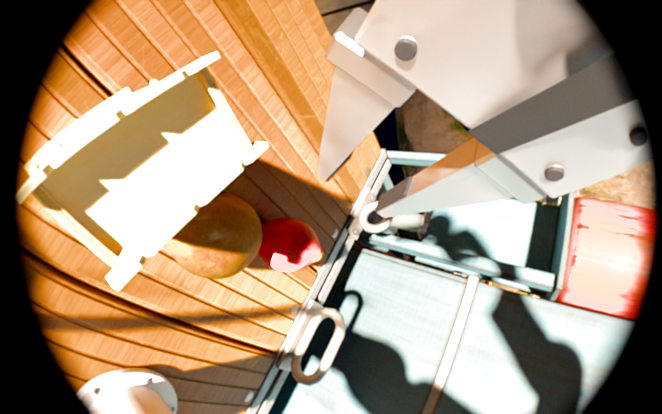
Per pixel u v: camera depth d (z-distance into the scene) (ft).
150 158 0.404
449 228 2.748
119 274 0.375
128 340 0.814
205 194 0.460
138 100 0.348
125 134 0.370
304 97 1.267
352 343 2.009
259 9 0.987
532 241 2.329
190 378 1.017
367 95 0.336
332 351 1.367
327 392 1.877
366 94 0.336
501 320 1.683
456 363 1.657
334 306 2.238
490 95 0.239
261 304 1.268
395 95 0.311
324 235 1.555
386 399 1.703
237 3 0.913
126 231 0.392
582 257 1.758
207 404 1.089
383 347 1.903
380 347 1.911
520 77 0.214
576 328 1.461
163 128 0.411
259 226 0.913
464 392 1.546
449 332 1.779
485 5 0.182
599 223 1.766
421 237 14.020
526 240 2.358
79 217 0.338
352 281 2.297
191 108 0.441
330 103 0.372
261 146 0.528
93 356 0.726
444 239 2.706
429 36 0.218
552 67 0.196
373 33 0.235
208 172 0.481
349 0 3.010
